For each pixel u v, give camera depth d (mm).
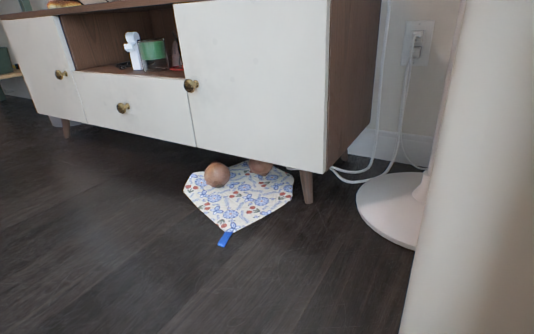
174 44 1007
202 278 602
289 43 607
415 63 854
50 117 1533
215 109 781
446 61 819
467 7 230
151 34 1287
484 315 282
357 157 1036
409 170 935
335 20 583
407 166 958
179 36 745
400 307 518
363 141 1019
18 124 1631
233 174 973
